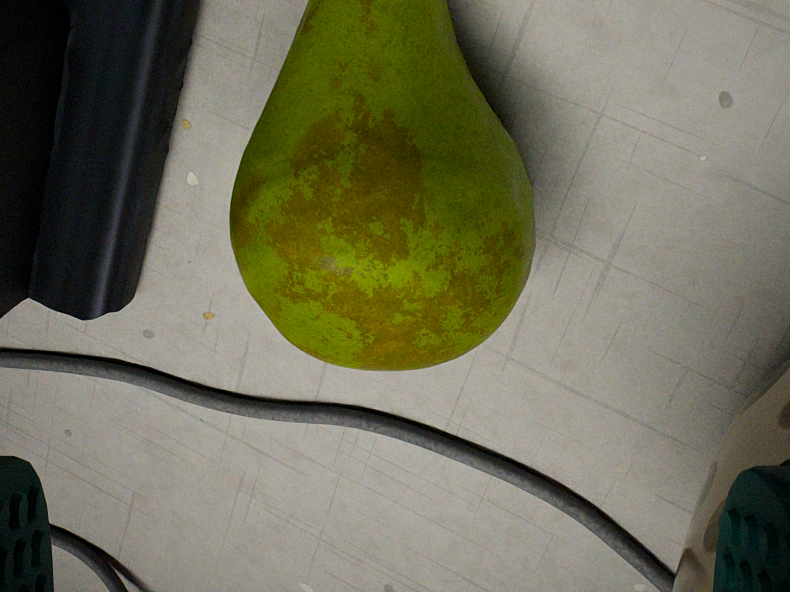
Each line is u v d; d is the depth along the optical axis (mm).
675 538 290
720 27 234
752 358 262
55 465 367
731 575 100
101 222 293
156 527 361
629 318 269
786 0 227
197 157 296
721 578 101
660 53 241
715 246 254
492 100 259
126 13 262
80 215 292
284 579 349
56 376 350
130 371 332
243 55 279
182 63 279
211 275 311
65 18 265
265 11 272
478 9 252
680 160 249
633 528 293
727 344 263
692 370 269
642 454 283
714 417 271
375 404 308
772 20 230
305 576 345
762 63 234
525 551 309
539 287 275
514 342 284
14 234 288
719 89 239
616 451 286
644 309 267
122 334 332
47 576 102
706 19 235
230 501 344
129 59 268
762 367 262
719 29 234
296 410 314
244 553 351
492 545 313
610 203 259
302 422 315
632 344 272
